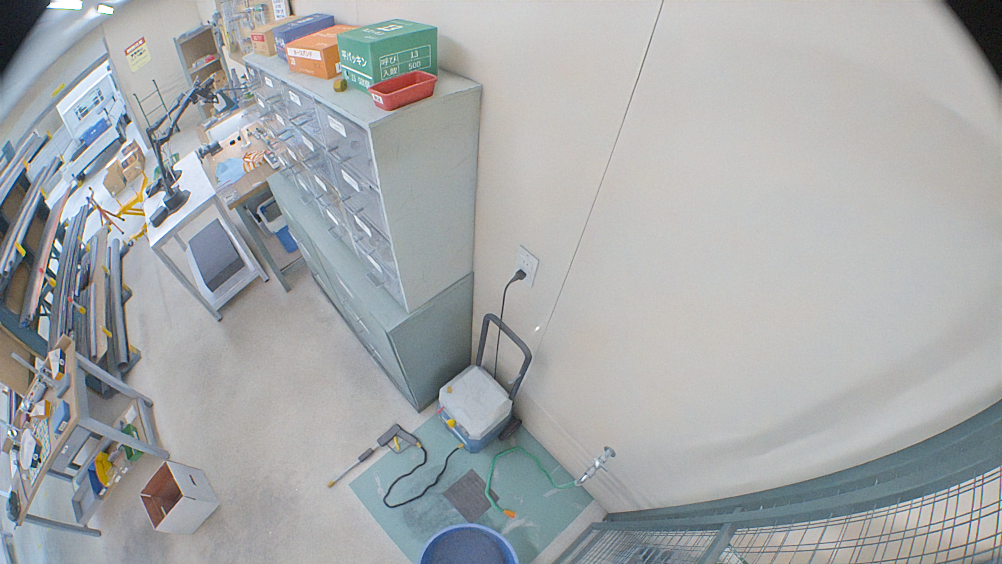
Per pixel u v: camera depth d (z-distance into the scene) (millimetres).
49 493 1151
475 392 1464
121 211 1875
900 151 165
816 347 430
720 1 215
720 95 323
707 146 393
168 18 1639
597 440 1304
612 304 790
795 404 520
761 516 580
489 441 1730
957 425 207
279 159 1277
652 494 1218
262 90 916
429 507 1689
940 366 227
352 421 1832
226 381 1840
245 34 1269
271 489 1626
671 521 957
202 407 1752
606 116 483
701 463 870
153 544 1332
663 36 312
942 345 216
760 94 278
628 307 755
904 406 309
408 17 571
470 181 845
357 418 1842
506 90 583
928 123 104
